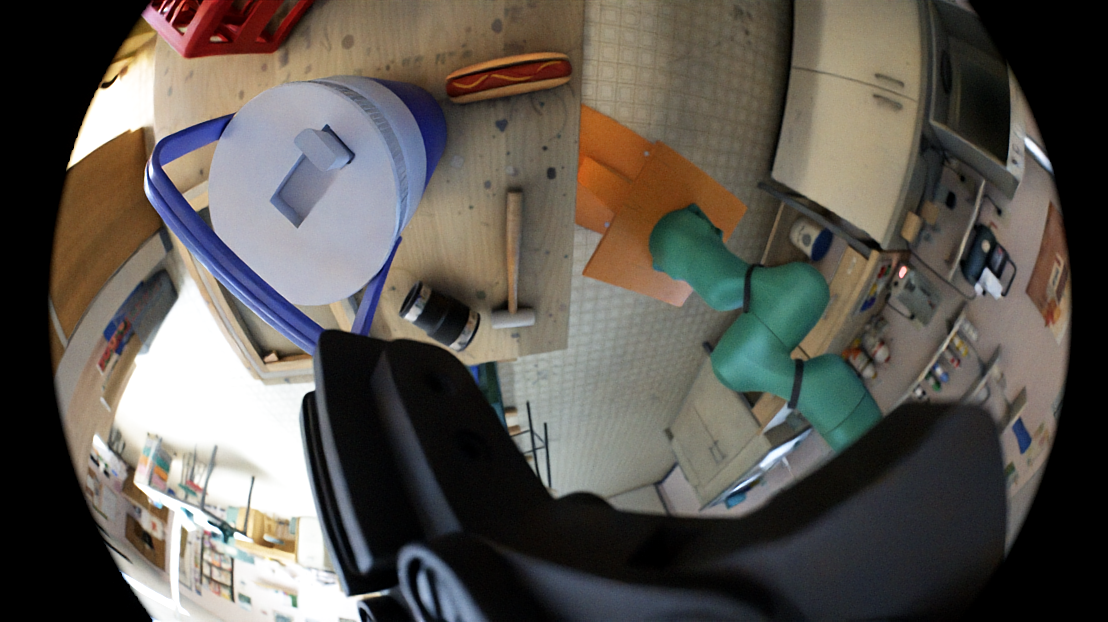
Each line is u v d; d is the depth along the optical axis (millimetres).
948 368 687
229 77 163
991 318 406
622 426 2556
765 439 1550
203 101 157
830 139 859
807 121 940
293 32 177
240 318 370
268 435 1613
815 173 995
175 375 1024
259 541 2202
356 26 211
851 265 915
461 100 294
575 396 2077
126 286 355
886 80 475
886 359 1064
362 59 242
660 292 806
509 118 345
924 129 419
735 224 727
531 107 342
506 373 1762
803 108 932
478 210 411
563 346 619
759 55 927
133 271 400
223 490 2069
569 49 302
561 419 2222
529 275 498
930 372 764
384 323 479
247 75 179
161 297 662
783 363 400
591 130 1052
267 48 157
